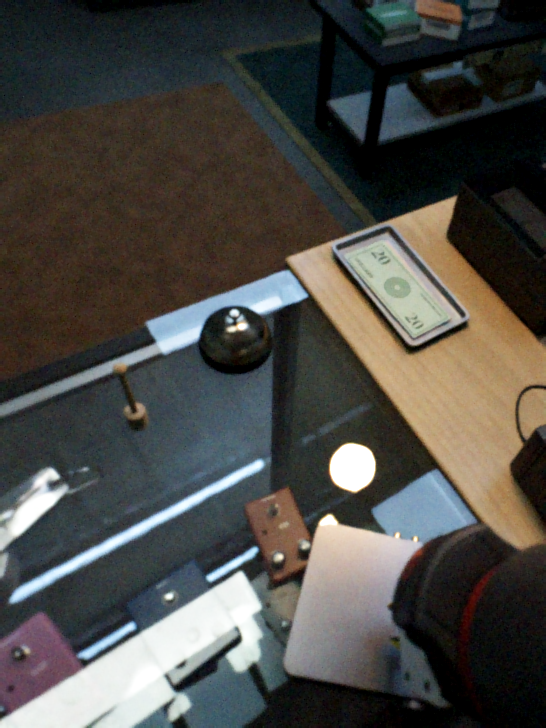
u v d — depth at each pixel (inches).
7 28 96.75
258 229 83.61
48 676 26.60
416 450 28.85
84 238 76.44
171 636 28.67
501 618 9.30
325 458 40.68
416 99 100.62
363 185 93.36
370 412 31.46
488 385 30.57
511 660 8.63
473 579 11.75
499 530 26.29
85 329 69.23
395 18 79.46
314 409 38.47
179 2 111.11
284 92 102.48
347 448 36.44
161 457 62.86
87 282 72.85
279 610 39.07
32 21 99.11
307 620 21.38
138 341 28.11
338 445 37.53
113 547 57.04
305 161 93.90
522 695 8.25
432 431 28.37
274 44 109.96
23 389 25.66
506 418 29.67
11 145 82.68
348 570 22.65
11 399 25.59
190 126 92.63
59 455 60.77
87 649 46.69
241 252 80.62
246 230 83.03
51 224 76.58
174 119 92.76
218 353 26.89
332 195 90.85
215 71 101.98
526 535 26.43
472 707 11.03
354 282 32.56
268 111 98.87
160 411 65.69
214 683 44.96
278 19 115.35
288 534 32.59
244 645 49.11
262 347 27.68
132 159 86.05
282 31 113.29
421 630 11.20
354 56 113.39
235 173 88.90
